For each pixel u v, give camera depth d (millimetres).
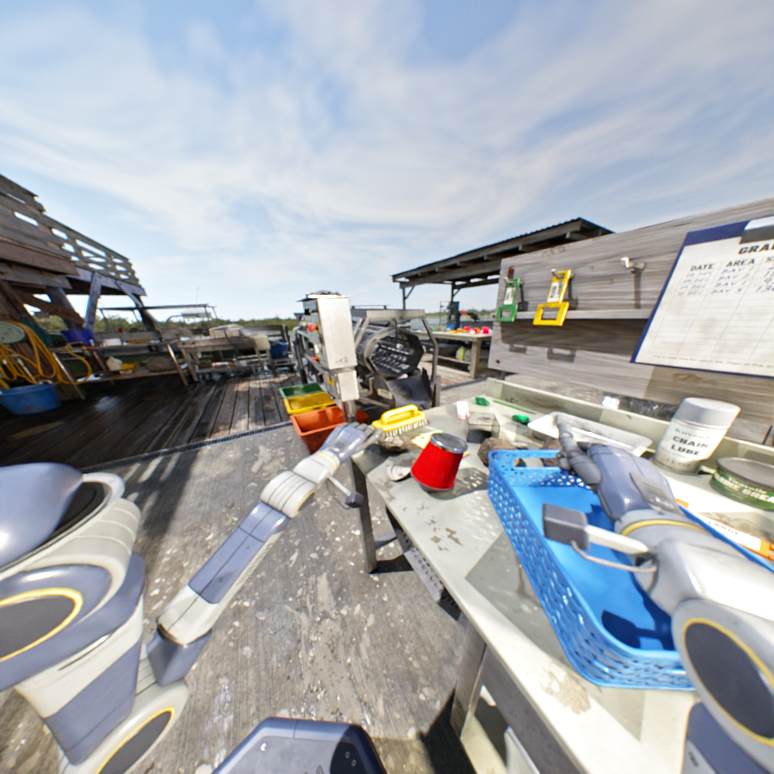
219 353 5609
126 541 210
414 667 677
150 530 1151
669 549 159
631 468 237
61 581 166
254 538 329
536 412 781
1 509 150
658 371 513
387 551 1011
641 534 179
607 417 617
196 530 1143
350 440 501
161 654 276
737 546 244
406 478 489
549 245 3918
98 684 212
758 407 418
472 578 302
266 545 335
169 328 3770
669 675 190
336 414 2106
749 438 1757
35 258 2840
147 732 244
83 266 4702
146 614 821
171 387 3633
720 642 117
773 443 1655
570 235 3167
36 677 180
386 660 692
